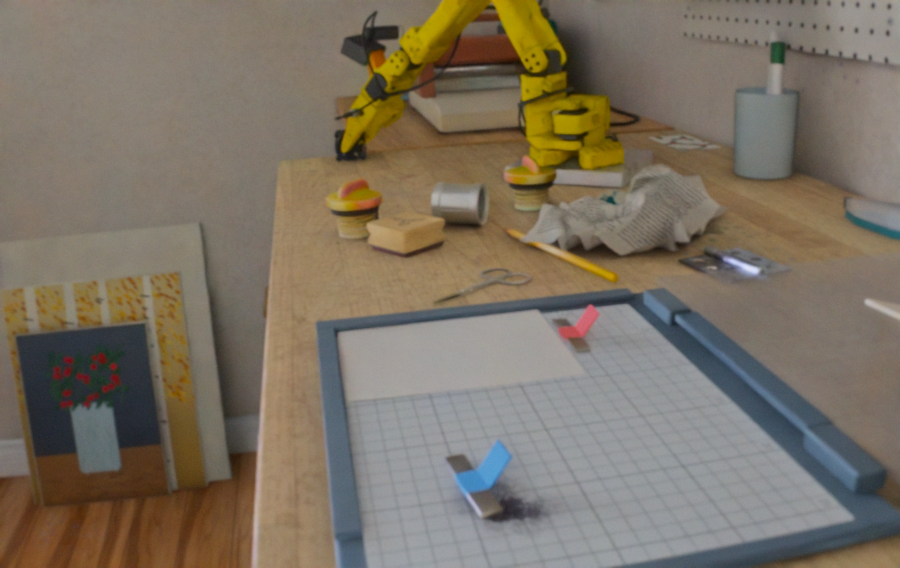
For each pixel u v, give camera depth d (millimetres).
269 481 404
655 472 377
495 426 426
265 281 2016
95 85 1812
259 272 2006
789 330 541
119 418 1908
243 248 1982
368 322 558
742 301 594
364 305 626
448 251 742
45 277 1887
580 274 667
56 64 1784
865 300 535
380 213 879
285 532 364
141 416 1916
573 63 1804
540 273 674
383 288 659
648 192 723
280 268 720
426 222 742
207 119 1877
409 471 390
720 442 398
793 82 988
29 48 1763
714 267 657
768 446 391
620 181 928
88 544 1768
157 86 1836
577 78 1789
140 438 1920
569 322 543
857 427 419
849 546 330
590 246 697
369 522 353
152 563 1703
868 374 474
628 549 326
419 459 400
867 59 808
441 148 1212
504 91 1446
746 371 447
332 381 476
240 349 2057
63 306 1882
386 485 380
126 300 1903
